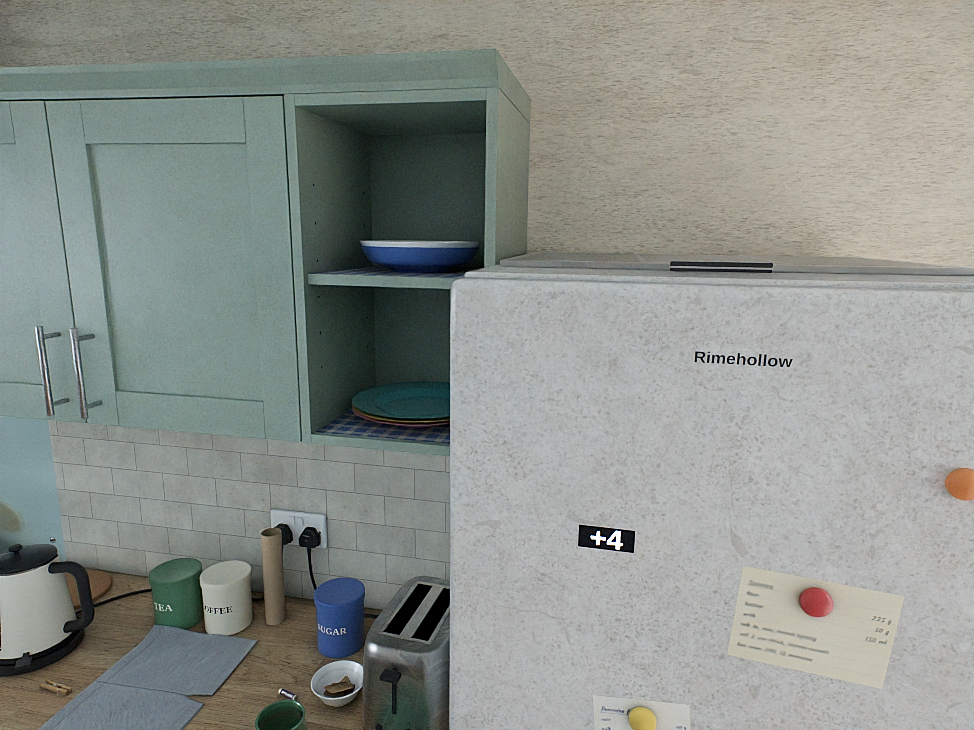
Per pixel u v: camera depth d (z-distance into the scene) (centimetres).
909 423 58.8
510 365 66.1
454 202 127.0
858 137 112.2
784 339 59.6
